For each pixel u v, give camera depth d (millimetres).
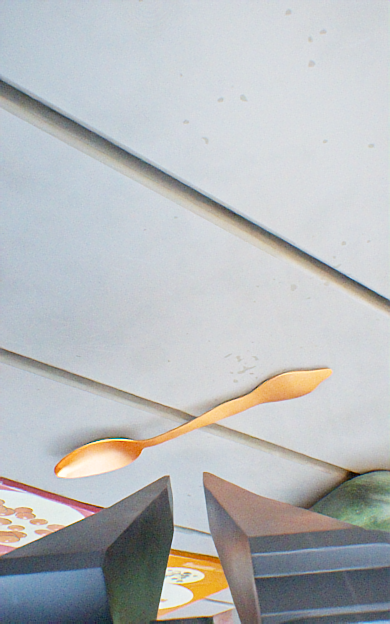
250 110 151
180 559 361
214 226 178
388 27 138
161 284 195
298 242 185
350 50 141
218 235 181
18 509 300
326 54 142
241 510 150
